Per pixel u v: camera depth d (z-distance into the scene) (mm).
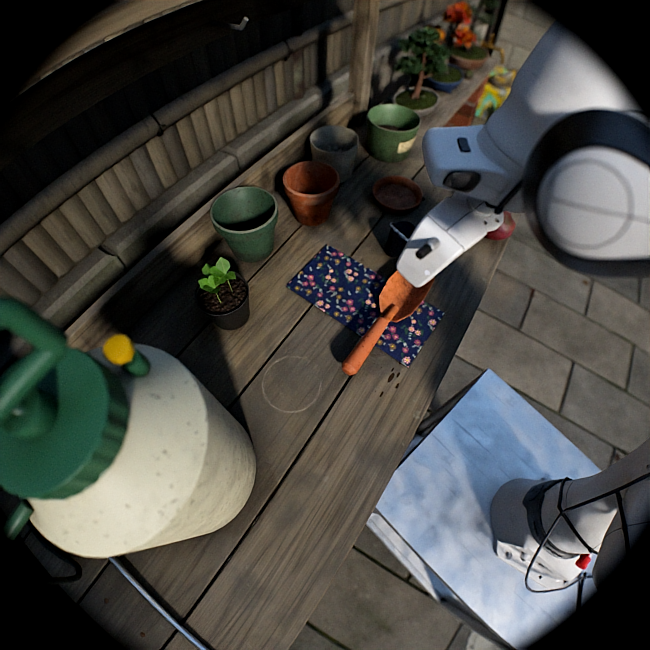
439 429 663
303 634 998
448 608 869
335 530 448
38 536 413
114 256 689
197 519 295
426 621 1016
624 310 1644
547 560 476
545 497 471
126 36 325
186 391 277
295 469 487
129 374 254
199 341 585
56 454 183
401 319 593
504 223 662
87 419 194
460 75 1111
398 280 634
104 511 212
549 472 619
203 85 688
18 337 582
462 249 312
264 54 775
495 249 701
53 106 303
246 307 564
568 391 1424
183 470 246
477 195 301
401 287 633
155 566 417
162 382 267
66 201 573
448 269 671
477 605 510
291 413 527
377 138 786
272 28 763
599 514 373
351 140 767
